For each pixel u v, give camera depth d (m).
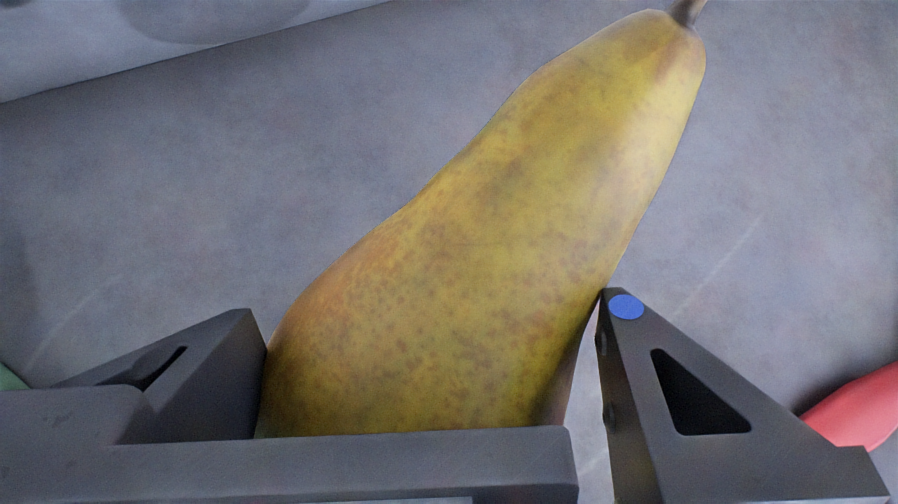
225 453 0.075
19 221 0.223
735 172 0.279
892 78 0.314
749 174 0.280
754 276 0.263
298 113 0.255
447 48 0.277
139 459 0.076
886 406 0.236
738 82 0.297
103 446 0.077
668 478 0.094
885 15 0.328
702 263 0.261
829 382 0.252
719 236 0.267
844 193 0.285
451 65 0.274
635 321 0.119
